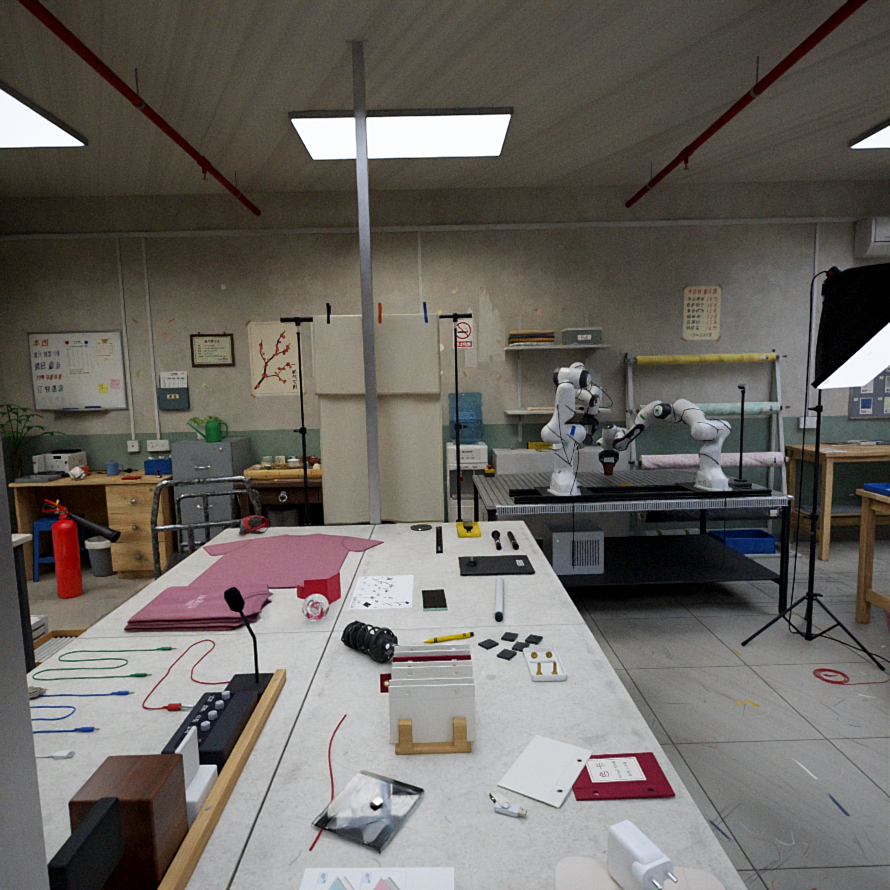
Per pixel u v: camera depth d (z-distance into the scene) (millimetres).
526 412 4644
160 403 4820
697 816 933
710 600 3805
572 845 882
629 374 4809
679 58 2823
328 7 2370
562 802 971
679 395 4901
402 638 1596
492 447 4929
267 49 2660
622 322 4829
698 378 4888
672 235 4757
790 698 2655
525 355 4848
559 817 938
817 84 3116
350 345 3056
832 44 2733
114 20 2421
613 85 3073
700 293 4811
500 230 4736
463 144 3716
